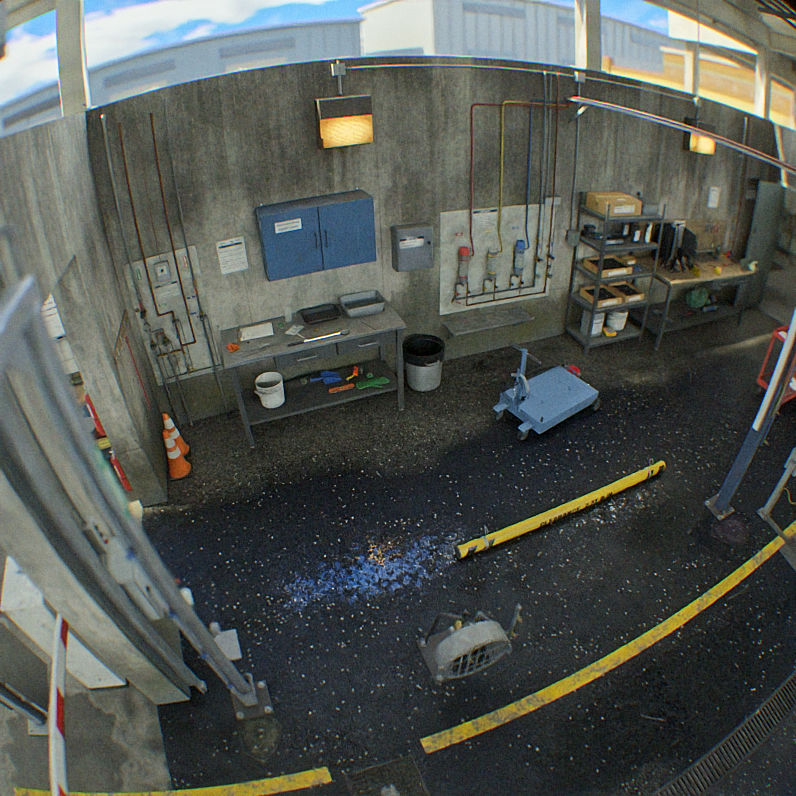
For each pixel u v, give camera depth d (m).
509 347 5.574
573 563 3.361
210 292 4.090
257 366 4.672
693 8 3.651
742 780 1.775
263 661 2.859
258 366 4.676
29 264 1.825
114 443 3.444
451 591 3.263
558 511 3.641
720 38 4.929
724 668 2.482
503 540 3.516
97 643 2.001
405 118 3.753
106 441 4.108
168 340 4.098
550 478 4.026
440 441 4.433
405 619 3.108
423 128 3.854
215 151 3.408
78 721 2.319
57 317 3.621
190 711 2.529
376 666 2.843
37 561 1.593
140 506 3.891
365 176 3.964
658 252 4.910
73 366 3.942
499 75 3.721
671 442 4.261
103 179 3.168
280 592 3.285
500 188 4.390
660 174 4.867
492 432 4.496
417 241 4.328
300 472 4.194
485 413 4.704
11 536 1.481
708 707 2.289
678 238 4.786
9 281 1.595
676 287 6.027
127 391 3.442
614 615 2.984
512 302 5.254
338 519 3.795
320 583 3.345
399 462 4.252
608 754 2.207
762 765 1.802
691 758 2.036
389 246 4.427
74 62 2.502
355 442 4.462
